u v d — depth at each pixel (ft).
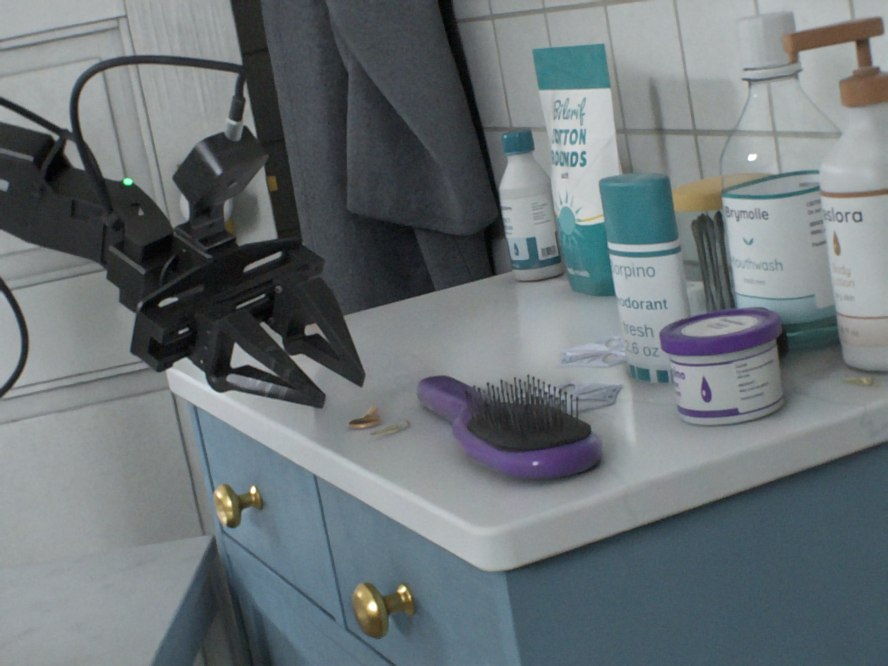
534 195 4.606
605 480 2.802
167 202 5.577
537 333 4.006
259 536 4.163
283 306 3.570
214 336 3.378
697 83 4.193
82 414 5.679
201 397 4.158
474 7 5.248
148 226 3.555
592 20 4.594
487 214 5.337
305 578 3.865
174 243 3.519
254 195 5.618
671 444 2.932
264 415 3.701
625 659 2.836
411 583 3.176
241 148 3.377
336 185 5.400
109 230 3.645
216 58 5.516
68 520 5.737
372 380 3.839
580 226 4.271
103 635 4.069
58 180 3.655
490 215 5.349
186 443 5.771
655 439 2.979
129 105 5.534
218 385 3.425
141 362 5.670
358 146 5.248
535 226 4.620
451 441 3.213
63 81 5.470
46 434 5.671
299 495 3.734
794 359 3.339
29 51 5.450
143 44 5.470
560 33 4.780
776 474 2.869
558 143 4.317
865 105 3.060
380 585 3.356
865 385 3.065
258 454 3.971
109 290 5.599
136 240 3.507
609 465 2.879
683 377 3.007
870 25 3.033
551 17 4.805
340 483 3.274
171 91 5.512
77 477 5.715
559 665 2.784
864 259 3.067
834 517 2.982
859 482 2.996
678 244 3.275
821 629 3.002
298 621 4.026
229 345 3.427
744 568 2.914
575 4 4.658
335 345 3.486
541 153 5.079
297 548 3.863
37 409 5.667
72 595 4.411
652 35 4.330
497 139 5.336
